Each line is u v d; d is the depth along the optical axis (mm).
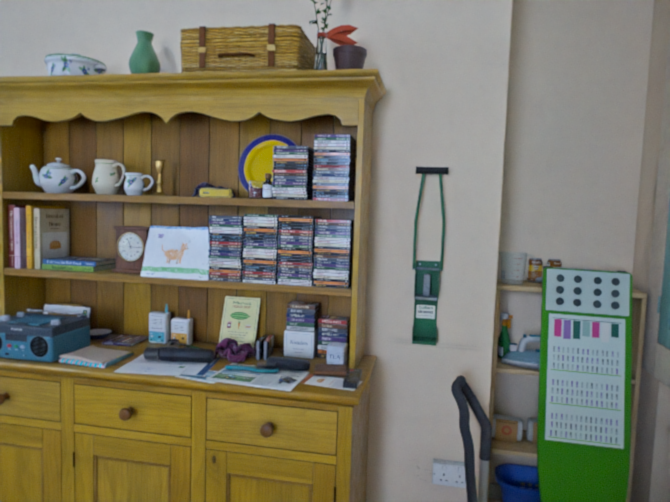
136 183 1971
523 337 2410
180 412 1697
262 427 1598
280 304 2067
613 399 2115
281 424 1632
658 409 2140
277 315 2073
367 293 2053
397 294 2031
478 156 1934
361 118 1731
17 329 1800
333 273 1800
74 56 1937
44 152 2219
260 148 2020
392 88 1975
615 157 2456
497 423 2467
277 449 1642
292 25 1742
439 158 1961
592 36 2436
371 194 2021
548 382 2165
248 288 1855
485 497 1851
